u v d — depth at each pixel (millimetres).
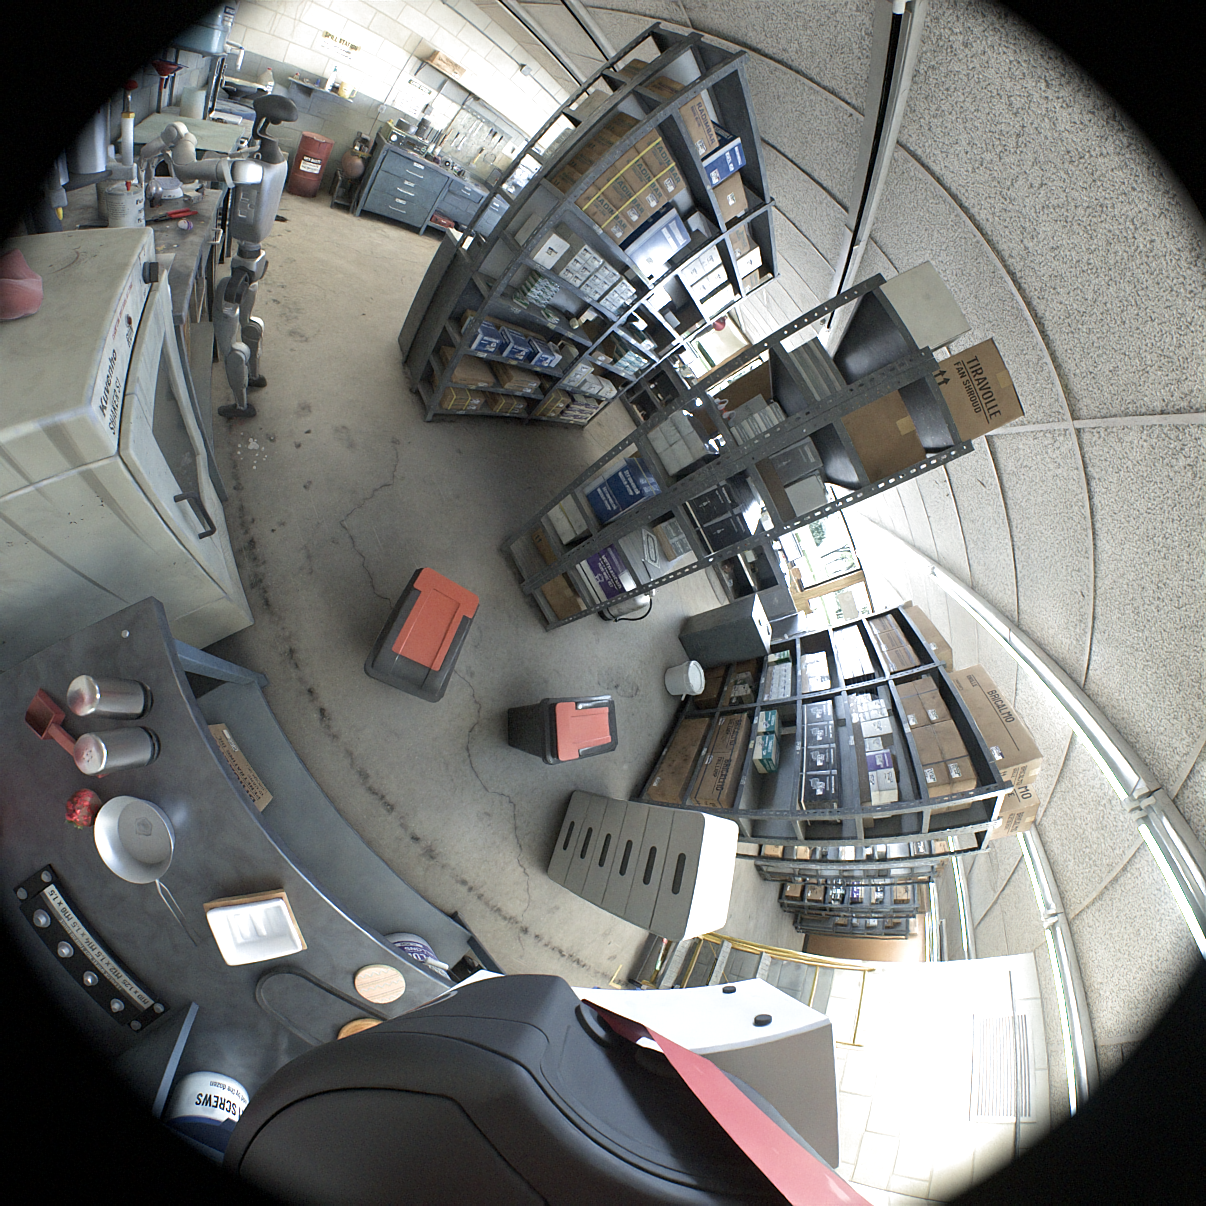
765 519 3895
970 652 1480
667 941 1306
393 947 225
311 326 999
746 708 2043
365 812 769
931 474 1412
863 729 1253
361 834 718
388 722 984
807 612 7319
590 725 1176
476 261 935
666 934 669
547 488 2236
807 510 881
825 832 1068
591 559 1448
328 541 1000
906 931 1723
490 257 951
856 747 1182
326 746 767
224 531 575
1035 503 538
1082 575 350
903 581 3048
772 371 989
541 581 1629
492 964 540
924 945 1647
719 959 1086
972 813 603
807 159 468
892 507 2531
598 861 1064
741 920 2097
